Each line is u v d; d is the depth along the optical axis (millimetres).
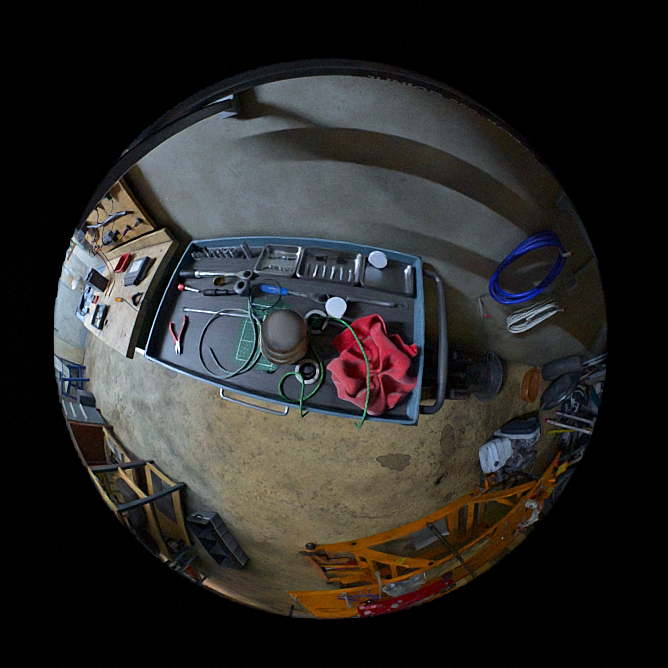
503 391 1167
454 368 1136
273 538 860
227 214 448
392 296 503
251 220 478
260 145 241
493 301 596
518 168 120
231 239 527
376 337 418
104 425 858
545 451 892
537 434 678
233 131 189
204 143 197
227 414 1154
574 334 459
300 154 271
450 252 458
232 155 255
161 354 457
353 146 242
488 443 878
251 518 914
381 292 506
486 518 783
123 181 152
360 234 492
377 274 519
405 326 479
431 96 78
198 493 940
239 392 392
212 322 485
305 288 510
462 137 140
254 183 347
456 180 245
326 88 110
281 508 961
